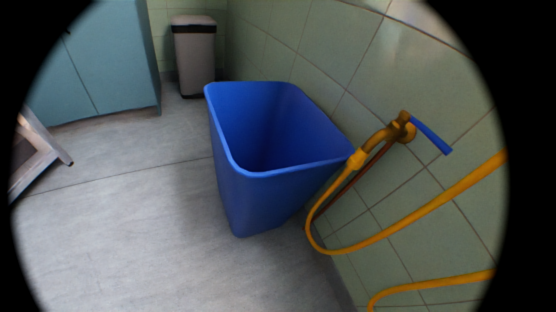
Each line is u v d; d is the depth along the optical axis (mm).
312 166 361
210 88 498
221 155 459
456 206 264
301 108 580
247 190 378
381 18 293
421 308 346
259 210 507
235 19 1021
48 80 631
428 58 246
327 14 414
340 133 454
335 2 375
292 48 603
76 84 726
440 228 298
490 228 210
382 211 432
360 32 351
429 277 326
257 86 561
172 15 1030
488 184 208
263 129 733
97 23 567
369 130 418
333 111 515
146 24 858
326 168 415
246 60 1023
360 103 420
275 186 399
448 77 227
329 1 390
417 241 350
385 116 367
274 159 838
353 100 438
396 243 405
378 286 476
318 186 512
